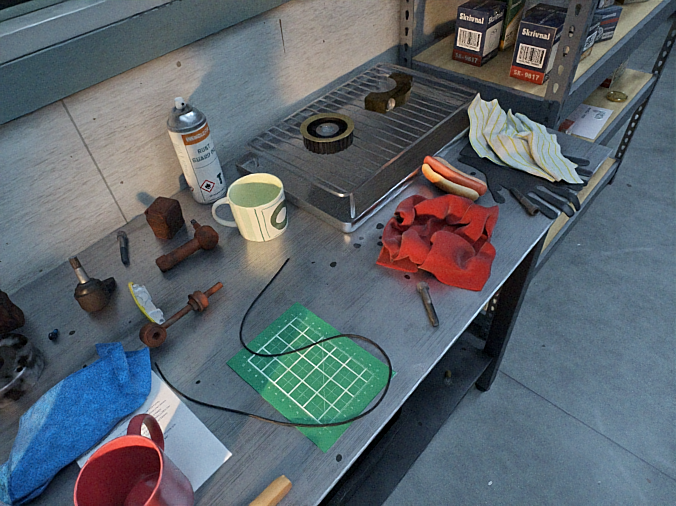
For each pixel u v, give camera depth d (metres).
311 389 0.569
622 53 1.195
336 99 1.023
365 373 0.579
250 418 0.552
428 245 0.673
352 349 0.604
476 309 0.636
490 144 0.869
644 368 1.524
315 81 1.016
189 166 0.779
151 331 0.611
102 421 0.532
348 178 0.853
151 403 0.574
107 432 0.540
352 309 0.652
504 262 0.691
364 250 0.729
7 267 0.704
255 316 0.656
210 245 0.746
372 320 0.636
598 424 1.410
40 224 0.711
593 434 1.390
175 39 0.728
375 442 1.198
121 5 0.651
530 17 1.006
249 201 0.796
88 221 0.768
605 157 0.850
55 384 0.603
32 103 0.621
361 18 1.032
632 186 2.151
